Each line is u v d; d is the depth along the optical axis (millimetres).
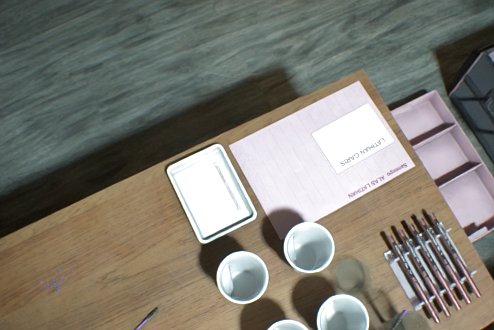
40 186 1391
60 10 1581
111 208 909
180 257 882
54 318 846
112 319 847
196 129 1448
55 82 1497
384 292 863
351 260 881
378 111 971
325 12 1579
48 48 1535
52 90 1488
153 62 1518
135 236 893
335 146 946
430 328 843
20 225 1355
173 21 1566
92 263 877
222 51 1531
